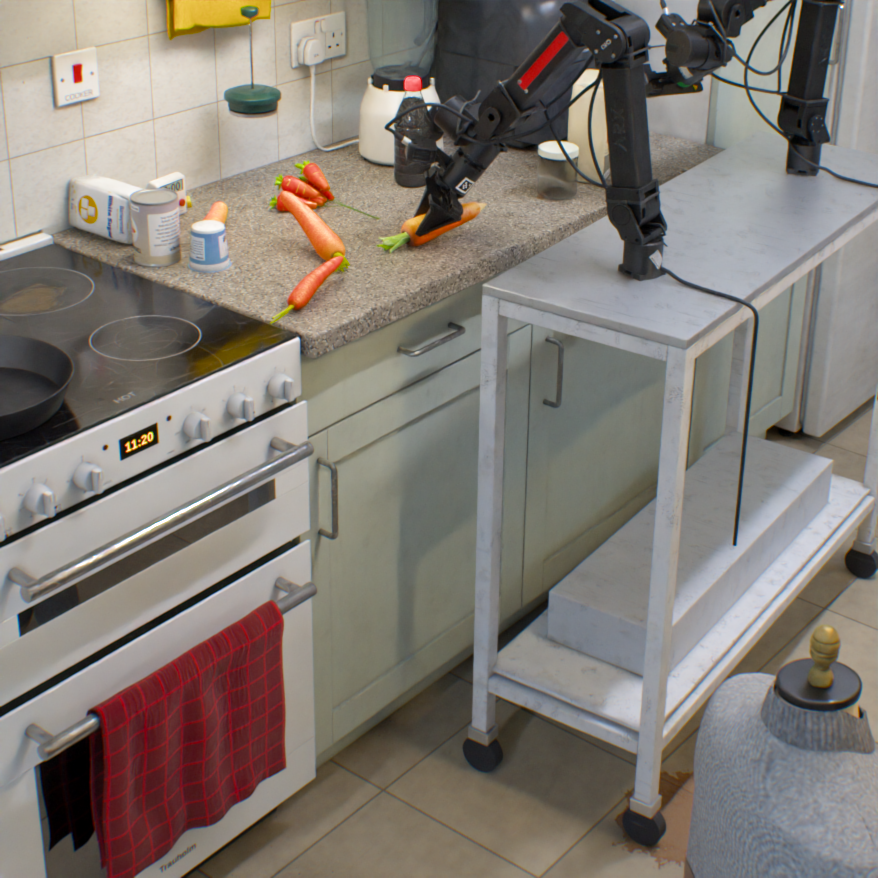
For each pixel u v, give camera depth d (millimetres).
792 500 3035
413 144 2546
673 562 2406
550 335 2887
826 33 2839
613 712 2589
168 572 2194
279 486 2336
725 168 2968
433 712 2926
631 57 2340
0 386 2114
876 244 3826
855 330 3864
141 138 2750
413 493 2685
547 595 3269
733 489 3069
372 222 2738
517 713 2929
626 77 2353
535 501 3001
